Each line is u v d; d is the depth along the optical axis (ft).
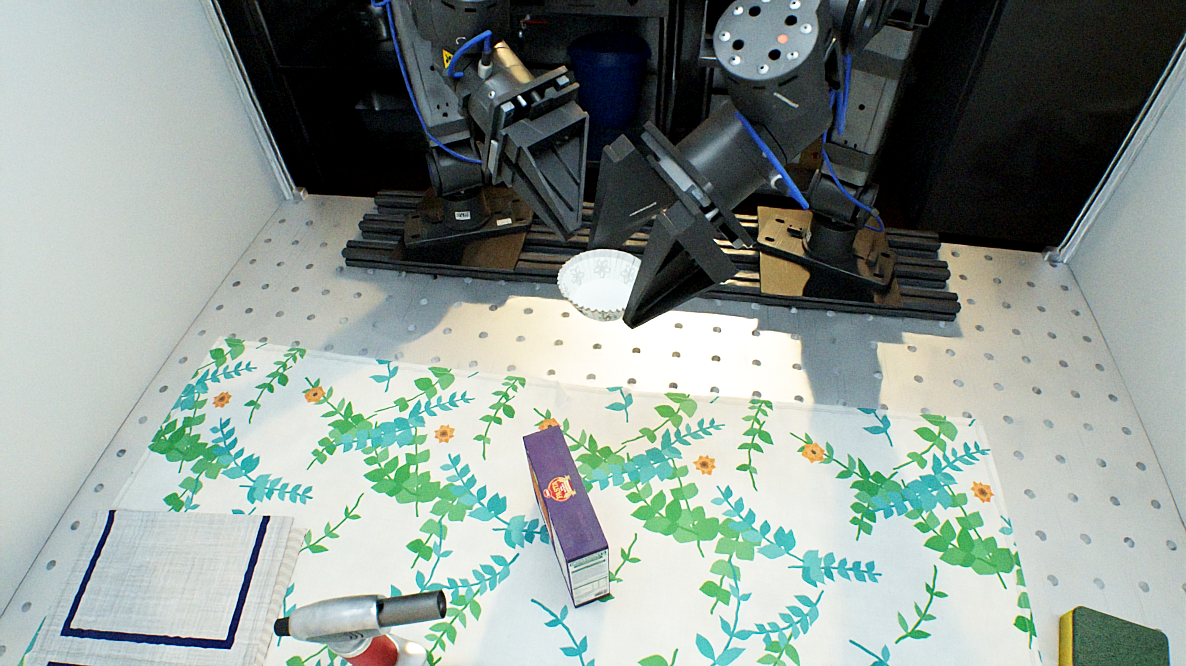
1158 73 4.917
